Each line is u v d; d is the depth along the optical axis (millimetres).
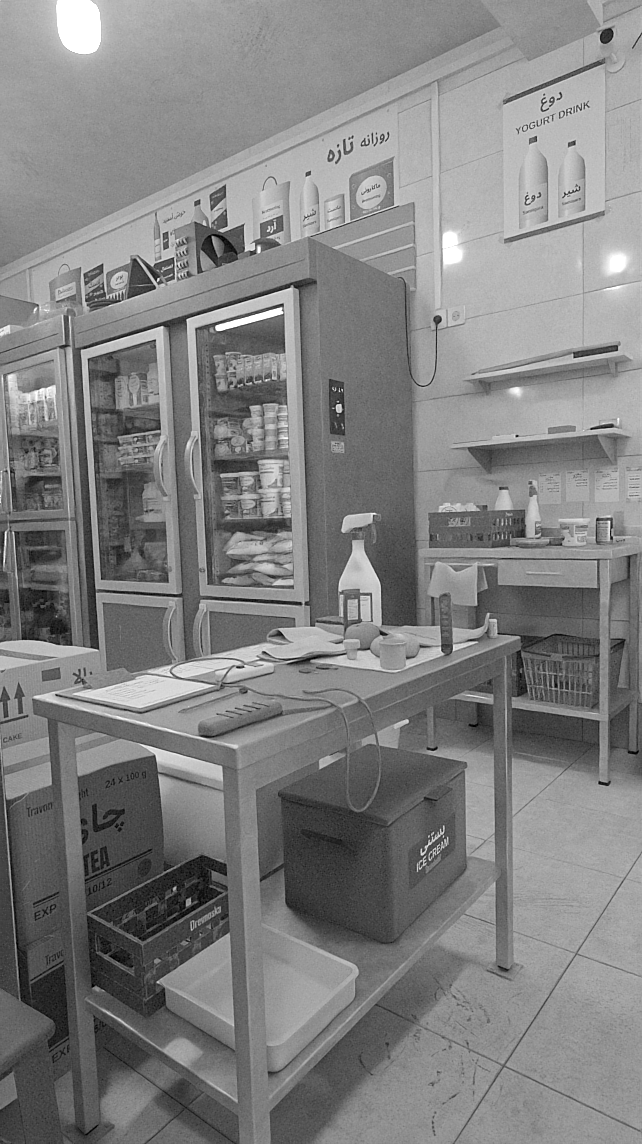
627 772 2668
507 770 1485
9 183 4184
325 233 3592
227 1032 1015
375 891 1252
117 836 1366
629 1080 1234
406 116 3274
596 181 2790
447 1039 1347
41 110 3461
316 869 1328
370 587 1626
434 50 3110
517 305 3033
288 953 1202
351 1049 1326
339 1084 1245
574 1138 1123
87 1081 1144
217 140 3787
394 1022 1393
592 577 2500
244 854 854
